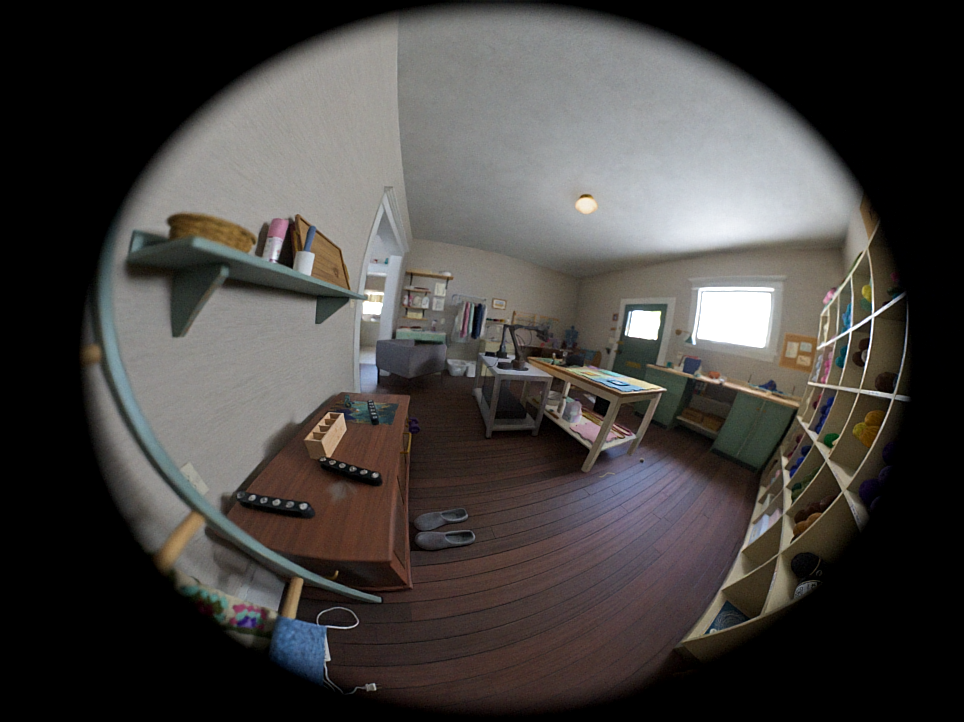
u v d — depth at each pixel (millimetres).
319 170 357
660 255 2176
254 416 372
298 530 209
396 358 2159
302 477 370
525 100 440
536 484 1061
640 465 1235
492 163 1138
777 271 826
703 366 1856
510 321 4075
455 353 3870
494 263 3635
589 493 969
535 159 1032
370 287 5271
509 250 3368
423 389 2556
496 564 497
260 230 274
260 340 410
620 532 634
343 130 295
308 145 222
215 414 219
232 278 236
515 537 653
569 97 365
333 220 642
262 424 404
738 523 413
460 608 278
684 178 716
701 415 1619
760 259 978
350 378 1339
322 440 472
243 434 308
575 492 984
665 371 1978
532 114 555
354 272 1119
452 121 642
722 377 1292
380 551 245
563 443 1600
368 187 804
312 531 225
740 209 666
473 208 1986
